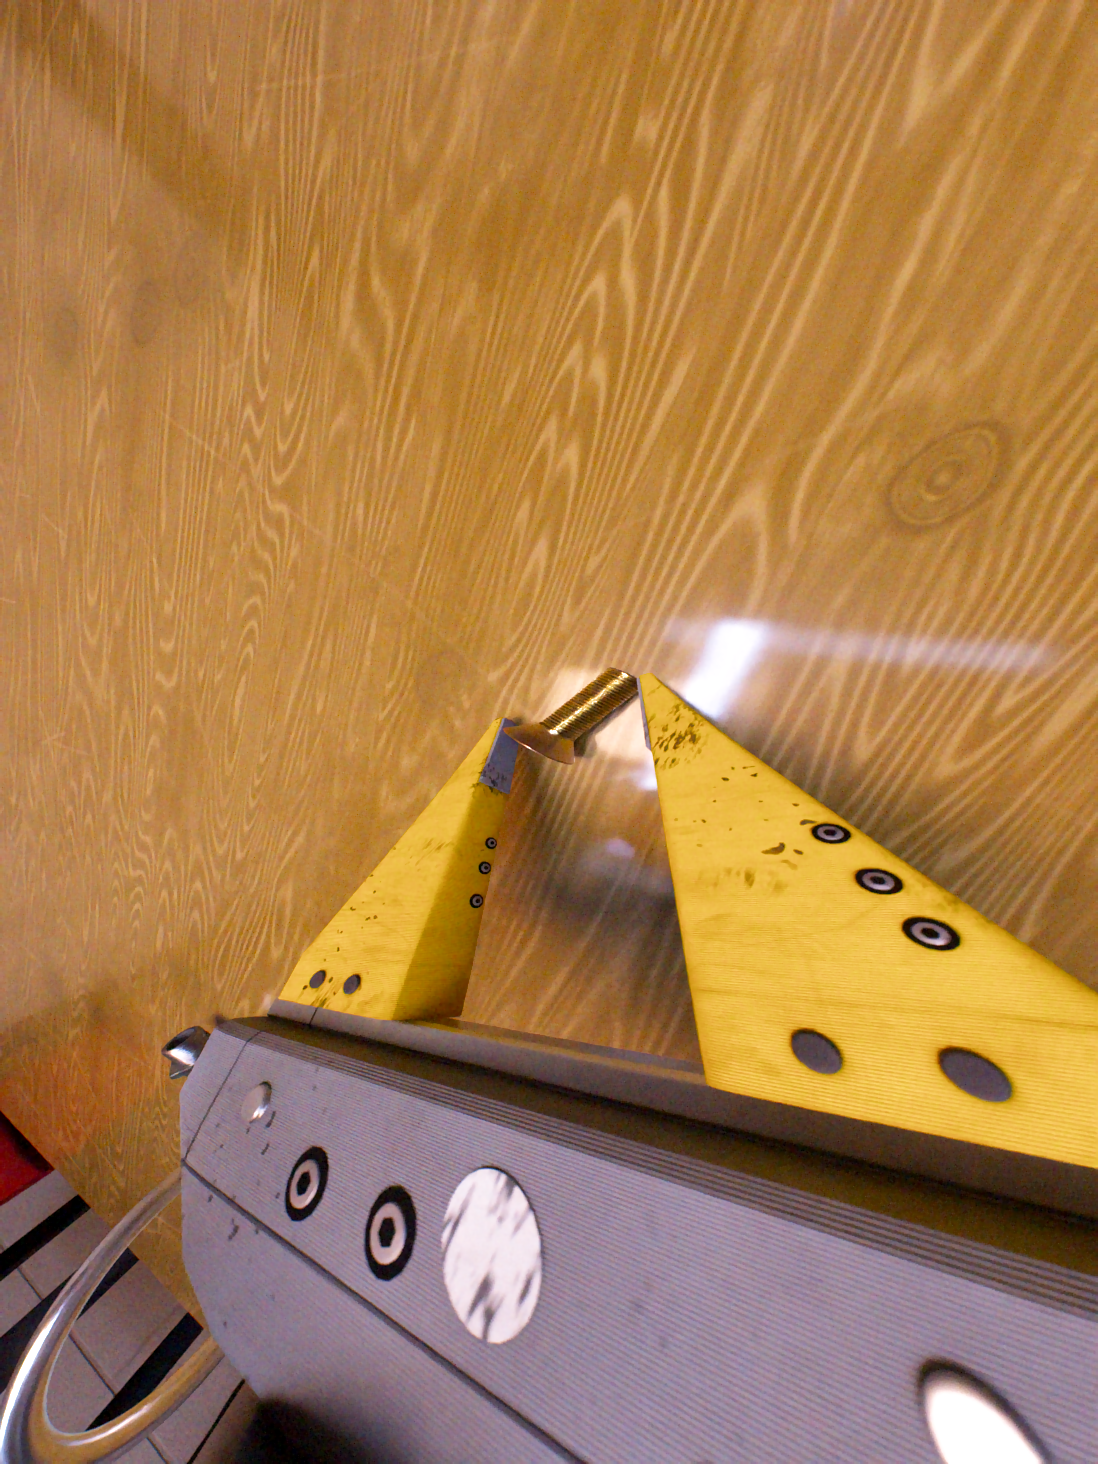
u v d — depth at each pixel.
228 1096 0.070
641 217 0.123
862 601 0.117
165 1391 0.143
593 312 0.131
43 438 0.256
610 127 0.122
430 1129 0.050
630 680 0.130
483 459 0.152
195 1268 0.052
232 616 0.216
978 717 0.111
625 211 0.124
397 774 0.190
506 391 0.145
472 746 0.172
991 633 0.108
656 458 0.131
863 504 0.113
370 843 0.202
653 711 0.107
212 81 0.172
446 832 0.109
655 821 0.148
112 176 0.201
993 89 0.094
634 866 0.153
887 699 0.118
